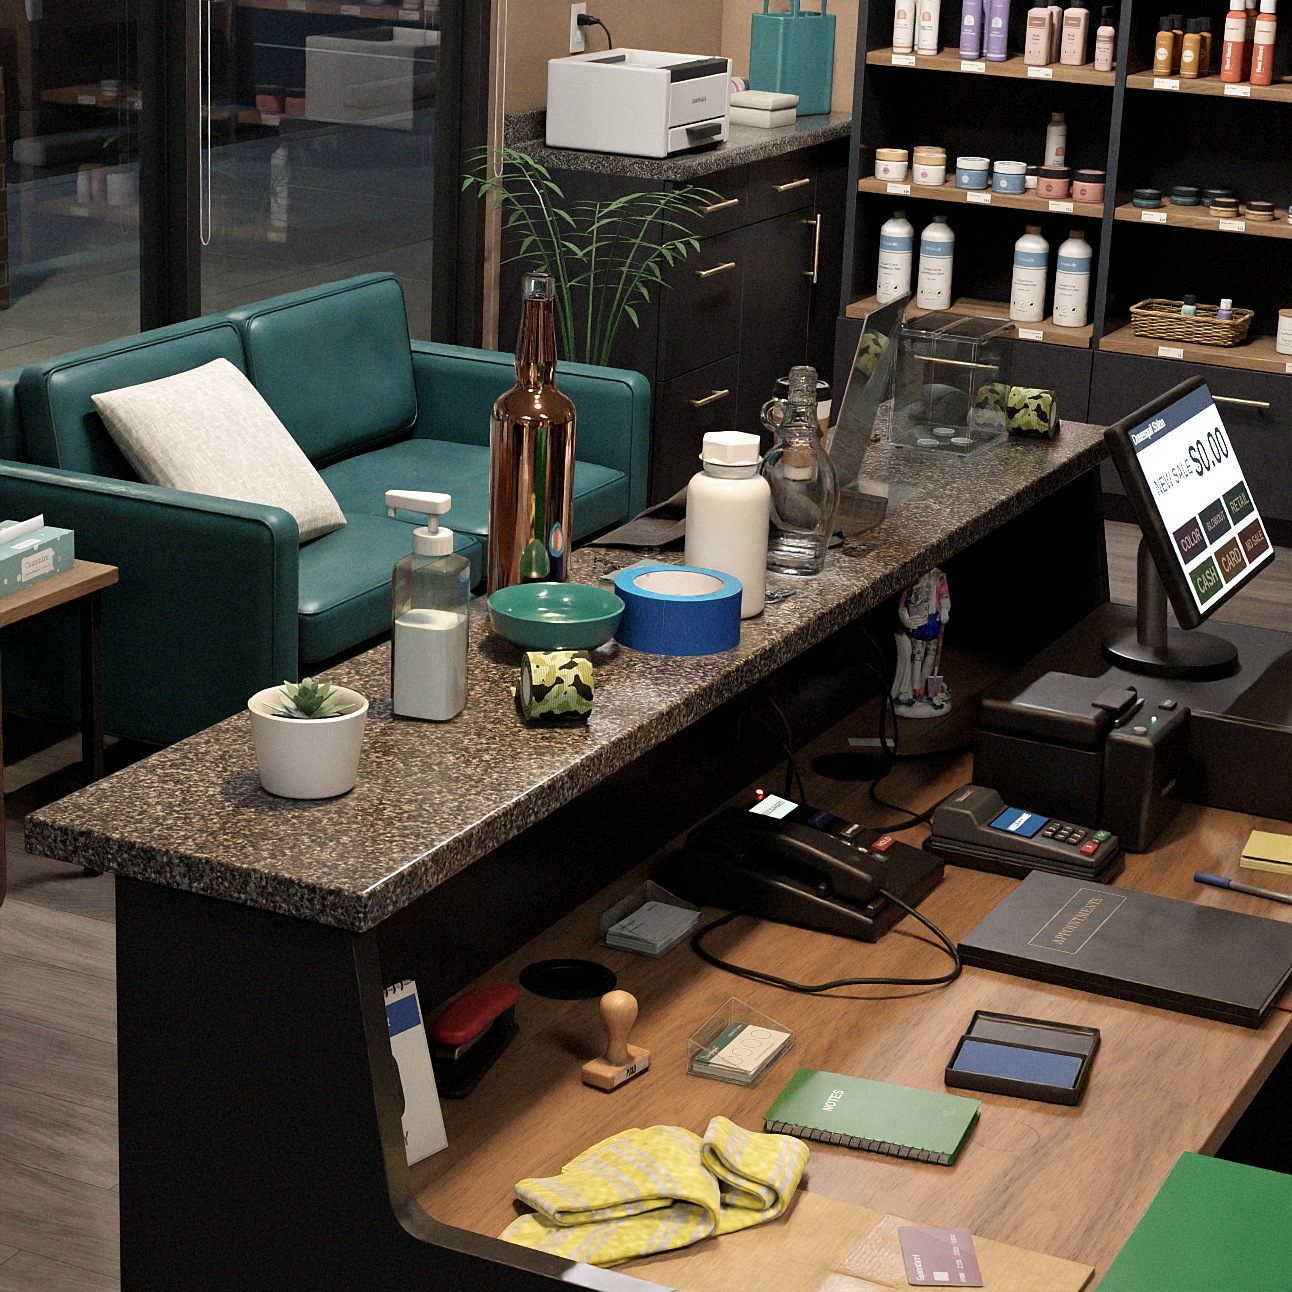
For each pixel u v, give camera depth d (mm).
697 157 6664
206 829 2130
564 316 6783
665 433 6772
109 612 4883
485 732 2360
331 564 5061
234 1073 2134
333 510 5242
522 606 2603
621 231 6664
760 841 2755
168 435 5007
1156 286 7352
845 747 3248
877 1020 2560
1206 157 7214
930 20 7197
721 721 2958
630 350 6730
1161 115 7237
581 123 6661
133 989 2157
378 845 2114
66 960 4481
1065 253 7206
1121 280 7212
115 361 5113
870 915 2714
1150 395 7107
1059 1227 2216
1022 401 3423
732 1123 2268
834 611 2751
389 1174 2100
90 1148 3901
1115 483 7202
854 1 7525
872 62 7237
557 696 2367
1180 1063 2502
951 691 3397
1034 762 2989
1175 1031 2564
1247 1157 3169
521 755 2311
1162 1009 2607
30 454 5004
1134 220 7046
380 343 5858
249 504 4762
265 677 4783
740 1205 2200
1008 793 3010
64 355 5064
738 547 2659
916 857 2859
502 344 6874
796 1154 2246
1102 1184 2285
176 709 4870
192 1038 2144
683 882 2792
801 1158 2249
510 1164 2276
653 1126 2253
